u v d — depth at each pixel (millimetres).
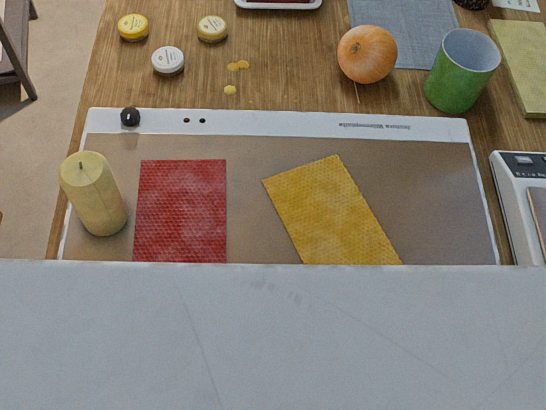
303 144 620
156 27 767
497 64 646
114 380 207
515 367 218
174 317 221
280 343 219
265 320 223
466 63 719
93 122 624
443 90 687
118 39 751
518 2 852
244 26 778
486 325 227
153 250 541
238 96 709
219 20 754
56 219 602
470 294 234
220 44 756
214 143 613
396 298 231
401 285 235
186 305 224
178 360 213
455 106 701
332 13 804
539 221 569
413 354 219
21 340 212
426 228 574
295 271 235
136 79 714
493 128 709
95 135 610
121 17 775
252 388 209
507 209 620
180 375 210
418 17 811
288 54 753
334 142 624
